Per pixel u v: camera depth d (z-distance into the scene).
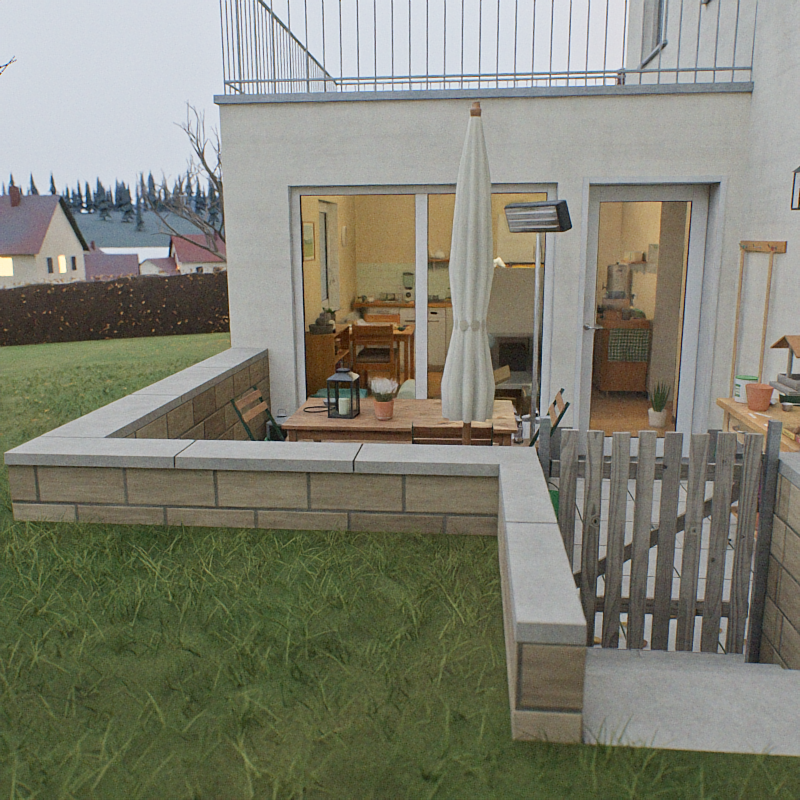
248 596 2.471
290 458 3.014
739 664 2.915
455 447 3.156
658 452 6.131
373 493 3.023
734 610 3.100
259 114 5.659
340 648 2.131
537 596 1.850
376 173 5.665
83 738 1.804
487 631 2.280
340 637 2.186
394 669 2.045
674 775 1.630
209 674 2.065
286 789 1.603
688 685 2.001
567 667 1.740
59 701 1.949
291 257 5.893
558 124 5.471
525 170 5.558
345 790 1.566
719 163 5.420
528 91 5.418
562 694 1.755
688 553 3.069
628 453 3.009
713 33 6.187
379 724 1.849
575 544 4.442
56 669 2.093
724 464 2.981
